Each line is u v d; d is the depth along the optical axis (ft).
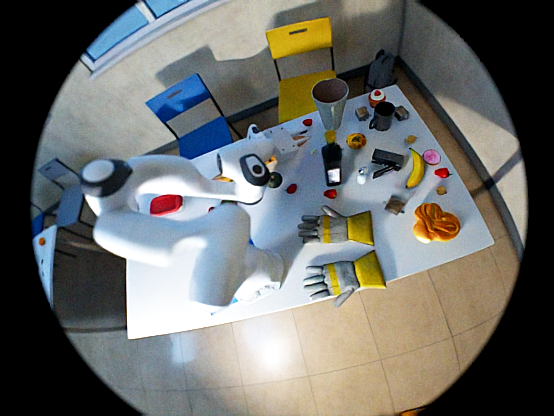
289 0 4.179
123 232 1.416
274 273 2.384
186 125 6.679
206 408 4.276
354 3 4.417
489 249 3.953
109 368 5.174
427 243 2.287
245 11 4.219
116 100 5.242
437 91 4.945
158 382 4.738
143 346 5.174
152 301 2.916
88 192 1.403
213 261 1.493
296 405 3.918
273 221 2.863
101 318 5.813
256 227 2.897
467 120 4.302
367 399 3.647
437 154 2.561
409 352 3.762
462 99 4.205
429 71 4.922
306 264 2.560
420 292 4.086
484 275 3.824
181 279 2.918
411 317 3.975
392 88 3.115
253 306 2.547
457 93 4.285
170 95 4.355
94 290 6.243
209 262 1.492
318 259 2.544
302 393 3.980
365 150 2.875
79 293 6.388
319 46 4.295
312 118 3.292
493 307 3.549
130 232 1.425
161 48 4.460
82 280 6.535
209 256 1.507
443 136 5.056
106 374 5.125
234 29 4.522
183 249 1.584
